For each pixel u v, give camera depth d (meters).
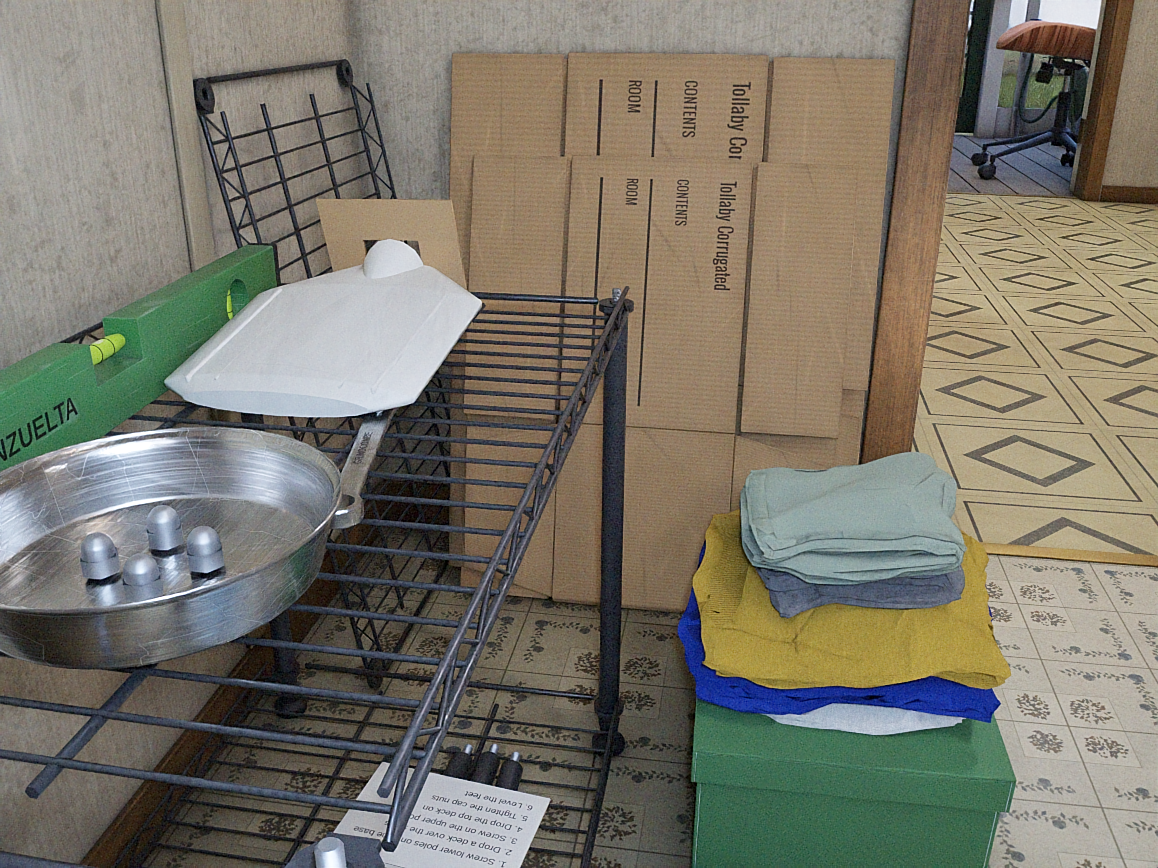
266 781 0.923
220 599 0.339
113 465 0.441
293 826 0.872
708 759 0.725
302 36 1.038
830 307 1.106
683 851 0.849
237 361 0.598
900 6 1.055
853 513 0.787
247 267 0.712
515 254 1.155
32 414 0.488
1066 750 0.963
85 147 0.710
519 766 0.850
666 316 1.135
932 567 0.729
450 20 1.137
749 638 0.757
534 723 0.924
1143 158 3.688
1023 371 1.977
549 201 1.143
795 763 0.716
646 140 1.126
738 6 1.082
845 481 0.861
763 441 1.150
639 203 1.128
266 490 0.448
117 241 0.755
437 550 1.320
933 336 2.185
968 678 0.716
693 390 1.138
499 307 1.164
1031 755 0.957
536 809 0.797
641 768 0.943
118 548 0.412
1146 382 1.922
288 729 0.991
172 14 0.793
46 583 0.386
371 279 0.676
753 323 1.120
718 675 0.763
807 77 1.087
